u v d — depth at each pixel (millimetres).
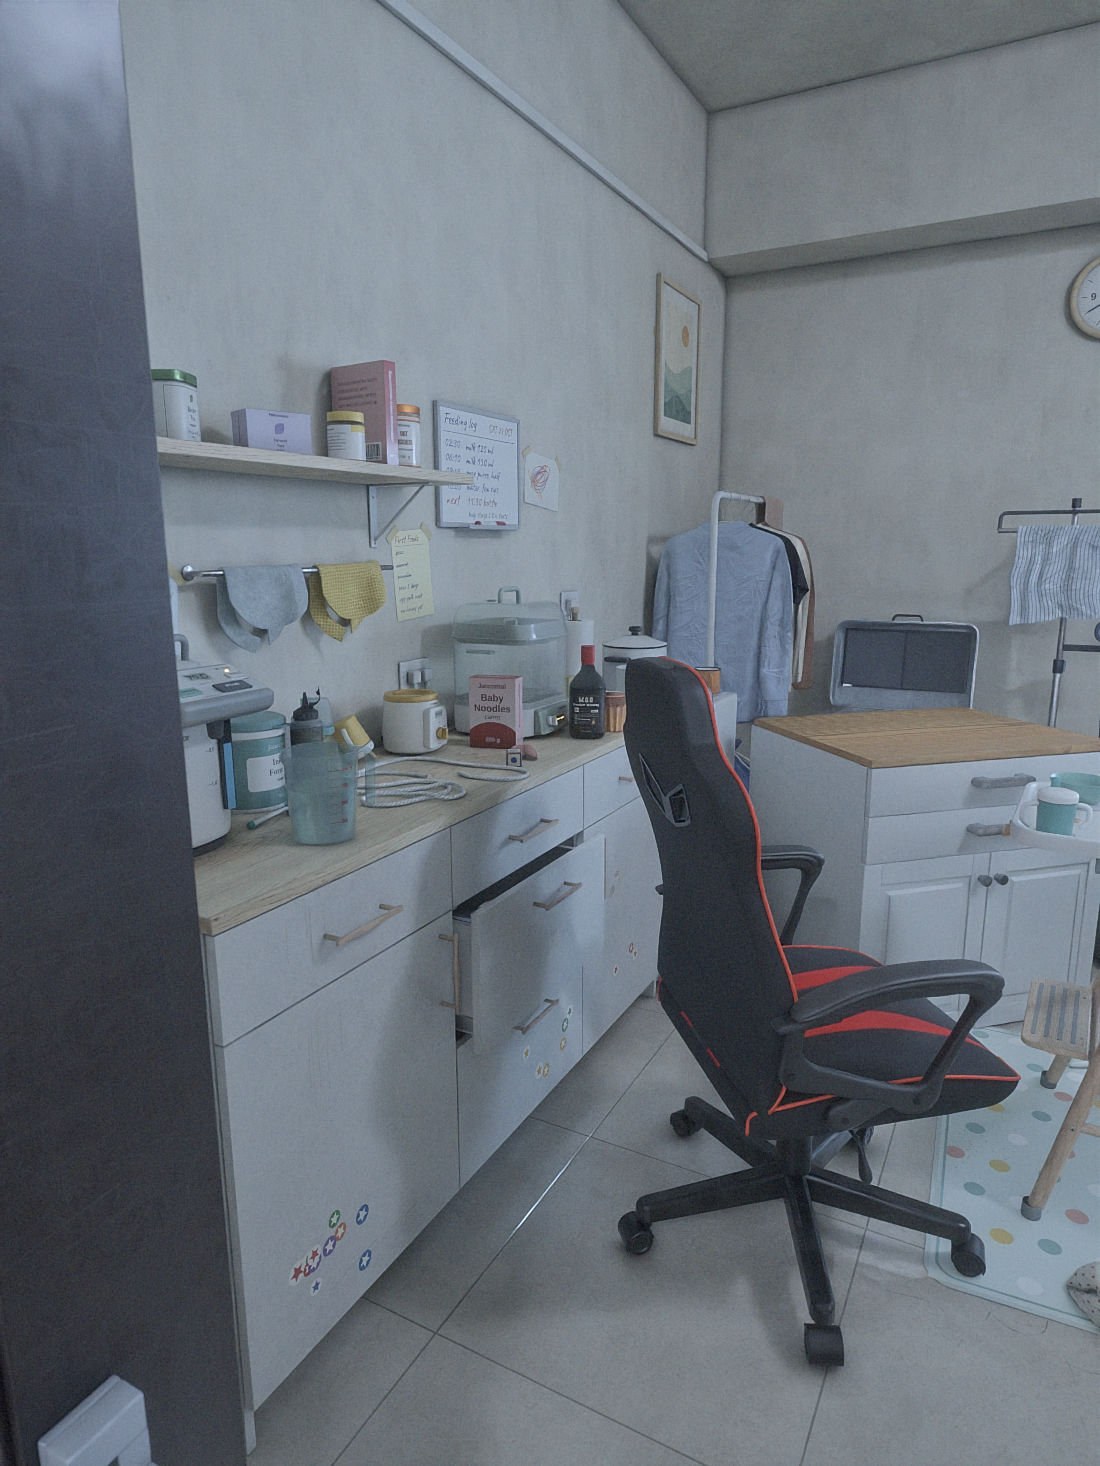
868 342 3746
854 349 3776
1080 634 3574
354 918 1410
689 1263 1702
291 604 1759
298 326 1821
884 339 3716
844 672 3932
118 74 521
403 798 1706
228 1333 695
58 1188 556
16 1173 531
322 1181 1403
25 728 510
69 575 524
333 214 1875
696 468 3869
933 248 3575
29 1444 555
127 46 1447
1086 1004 2000
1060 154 3088
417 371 2164
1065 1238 1757
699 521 3964
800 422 3930
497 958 1704
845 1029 1620
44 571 511
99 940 564
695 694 1403
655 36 3055
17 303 484
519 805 1834
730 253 3656
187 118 1555
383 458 1856
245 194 1676
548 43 2530
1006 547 3642
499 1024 1735
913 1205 1699
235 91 1635
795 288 3842
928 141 3263
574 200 2741
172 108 1528
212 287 1632
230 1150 1232
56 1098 549
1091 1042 1874
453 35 2162
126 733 567
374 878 1444
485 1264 1702
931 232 3400
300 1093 1340
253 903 1215
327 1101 1396
